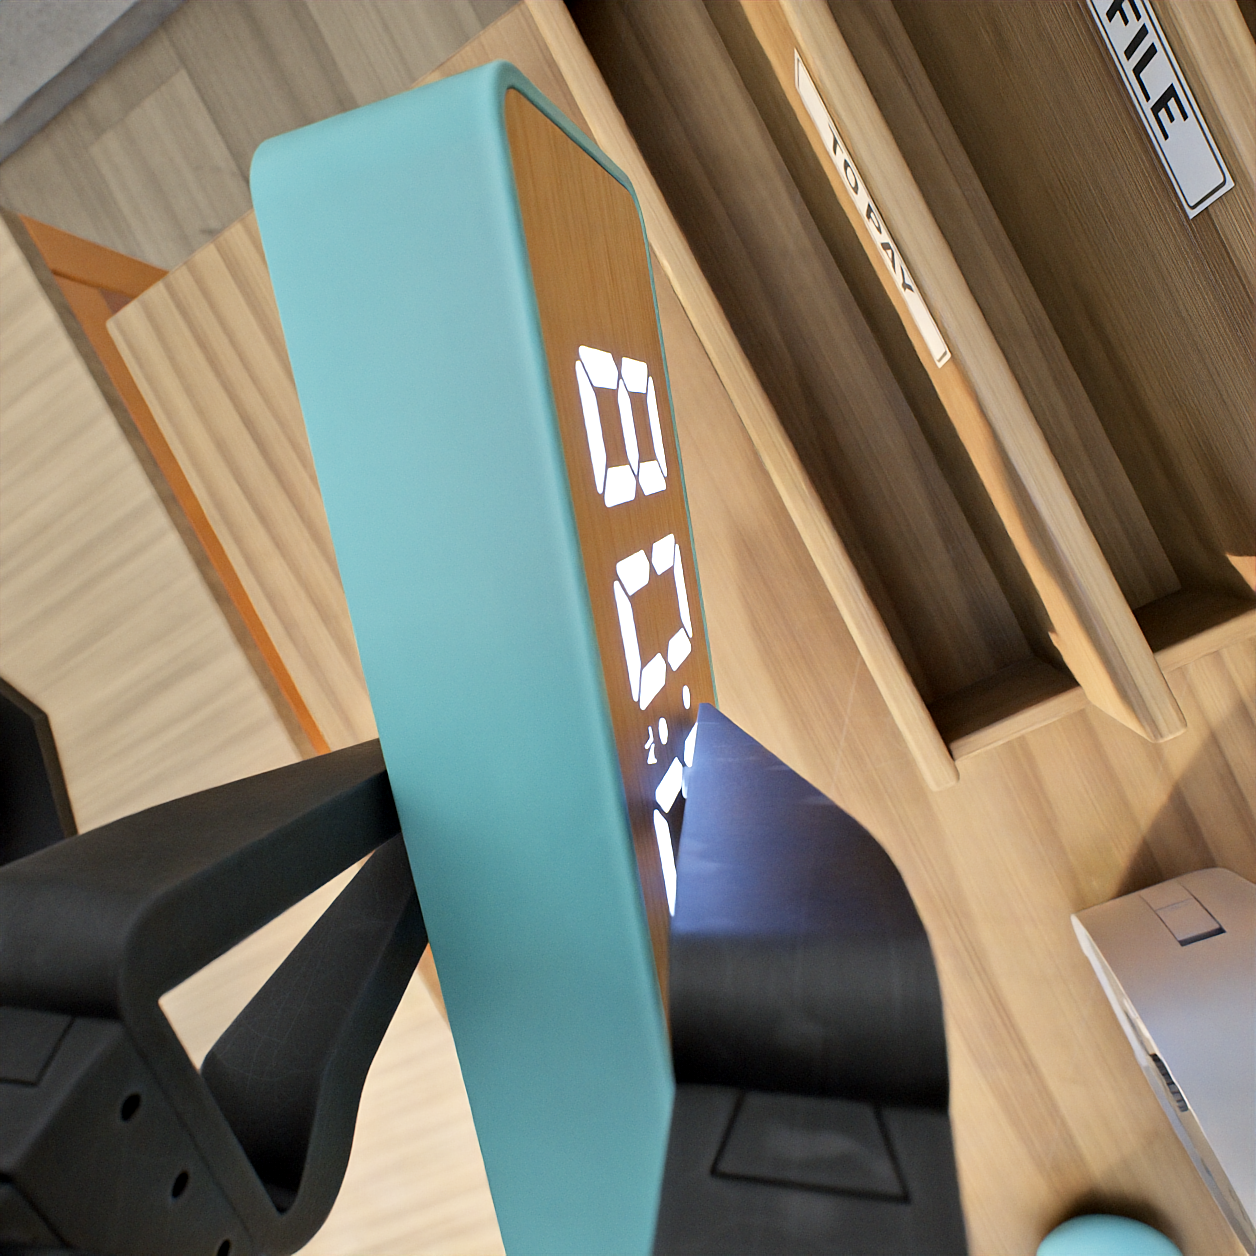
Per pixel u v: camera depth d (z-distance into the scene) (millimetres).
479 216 86
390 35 1094
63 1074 69
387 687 104
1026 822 278
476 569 96
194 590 436
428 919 111
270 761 441
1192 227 157
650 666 117
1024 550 200
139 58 1172
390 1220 467
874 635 207
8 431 446
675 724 127
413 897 117
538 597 95
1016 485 178
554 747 99
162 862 82
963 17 203
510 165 86
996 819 280
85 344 440
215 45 1146
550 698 98
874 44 244
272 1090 101
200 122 1166
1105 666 180
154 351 321
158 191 1194
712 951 63
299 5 1113
